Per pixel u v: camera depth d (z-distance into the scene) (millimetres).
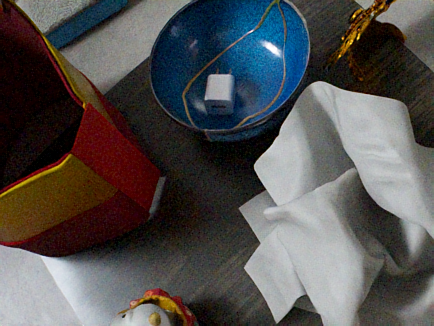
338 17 542
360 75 519
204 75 514
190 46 502
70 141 512
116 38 541
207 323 471
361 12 483
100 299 475
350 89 523
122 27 544
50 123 518
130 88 525
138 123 516
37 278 479
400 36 529
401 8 546
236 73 519
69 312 472
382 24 519
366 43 535
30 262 483
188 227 491
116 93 524
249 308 474
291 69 510
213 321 471
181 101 494
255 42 520
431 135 512
